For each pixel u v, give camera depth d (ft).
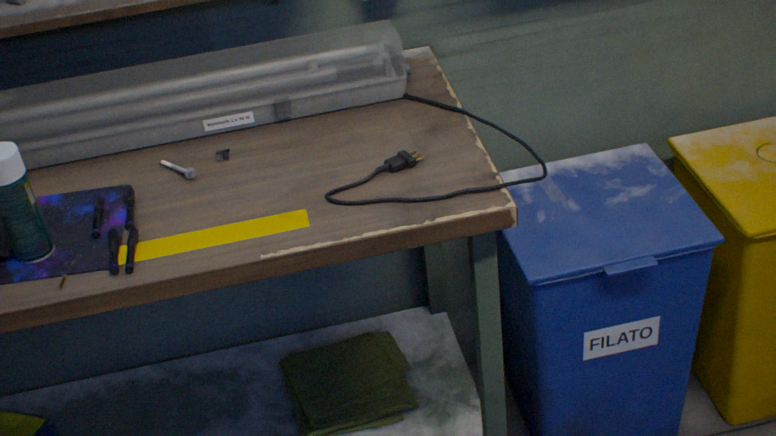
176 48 6.353
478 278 5.450
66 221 5.406
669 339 6.824
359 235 5.042
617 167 7.064
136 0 5.676
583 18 6.817
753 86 7.423
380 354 7.279
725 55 7.218
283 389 7.244
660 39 7.033
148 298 4.962
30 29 5.598
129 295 4.929
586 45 6.940
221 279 4.986
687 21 6.995
